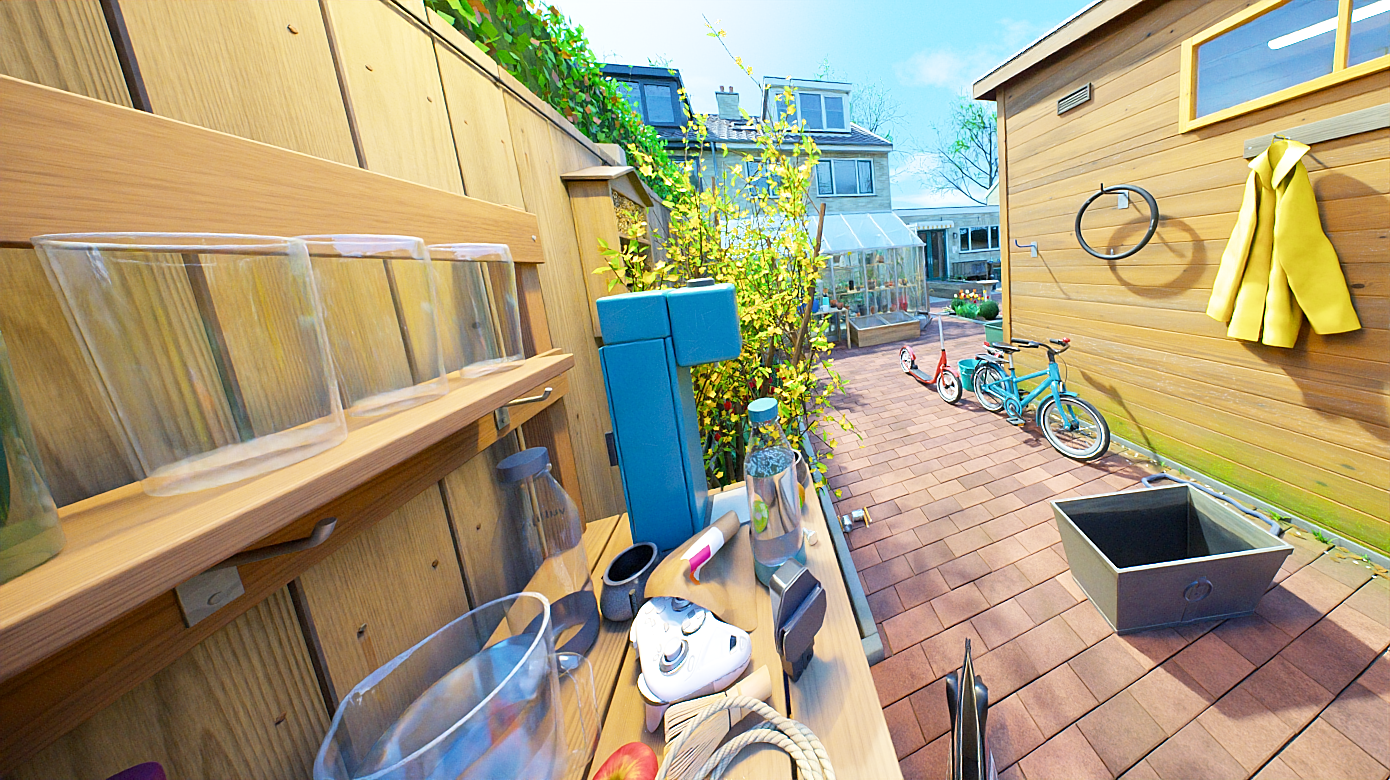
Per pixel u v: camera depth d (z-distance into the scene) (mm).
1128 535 1269
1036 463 1938
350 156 380
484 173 579
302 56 348
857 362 4161
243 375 283
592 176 840
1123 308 1949
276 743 276
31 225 163
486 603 484
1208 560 992
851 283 5795
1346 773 763
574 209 861
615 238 893
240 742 258
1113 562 1260
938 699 950
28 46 210
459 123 538
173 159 207
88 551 133
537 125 754
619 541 595
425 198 369
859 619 1148
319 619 311
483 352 532
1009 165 2641
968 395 2929
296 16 347
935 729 891
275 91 324
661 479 533
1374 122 1113
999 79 2497
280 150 256
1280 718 857
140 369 235
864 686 363
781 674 380
